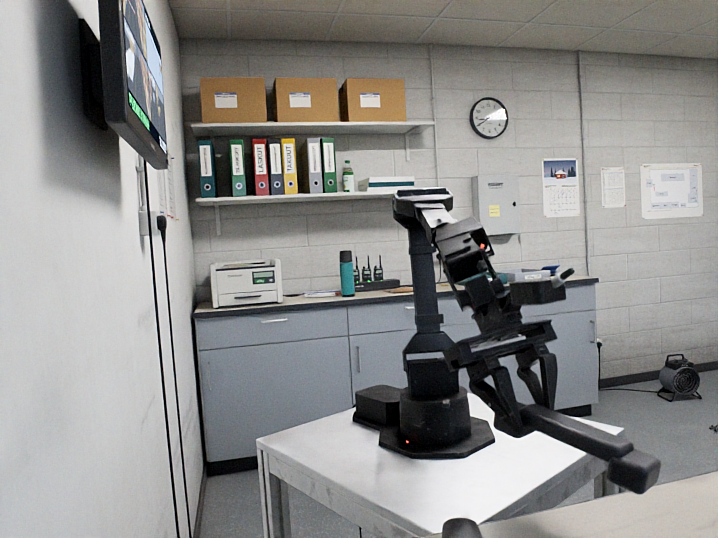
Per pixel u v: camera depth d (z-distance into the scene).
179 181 2.594
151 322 1.507
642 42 3.536
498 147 3.546
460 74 3.460
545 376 0.597
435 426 0.877
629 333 3.859
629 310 3.851
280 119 2.948
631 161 3.803
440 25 3.101
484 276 0.613
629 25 3.220
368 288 3.176
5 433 0.543
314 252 3.281
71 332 0.790
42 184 0.710
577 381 3.169
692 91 3.912
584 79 3.683
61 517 0.679
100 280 0.982
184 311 2.404
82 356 0.835
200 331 2.639
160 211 1.839
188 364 2.399
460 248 0.656
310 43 3.221
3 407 0.544
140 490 1.174
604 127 3.737
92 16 1.036
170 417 1.722
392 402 0.979
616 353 3.839
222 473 2.760
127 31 0.824
